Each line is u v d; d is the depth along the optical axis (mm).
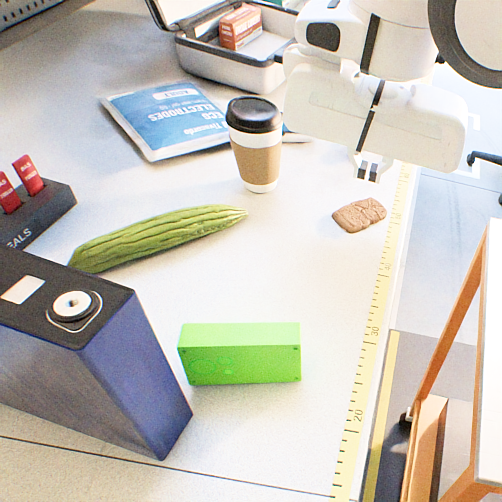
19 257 245
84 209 492
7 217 432
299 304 471
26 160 437
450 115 431
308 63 423
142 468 341
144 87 670
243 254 498
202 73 698
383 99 432
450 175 2296
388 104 429
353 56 381
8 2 696
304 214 560
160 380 304
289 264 503
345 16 364
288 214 554
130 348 258
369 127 449
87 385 253
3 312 222
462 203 2163
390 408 1399
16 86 610
